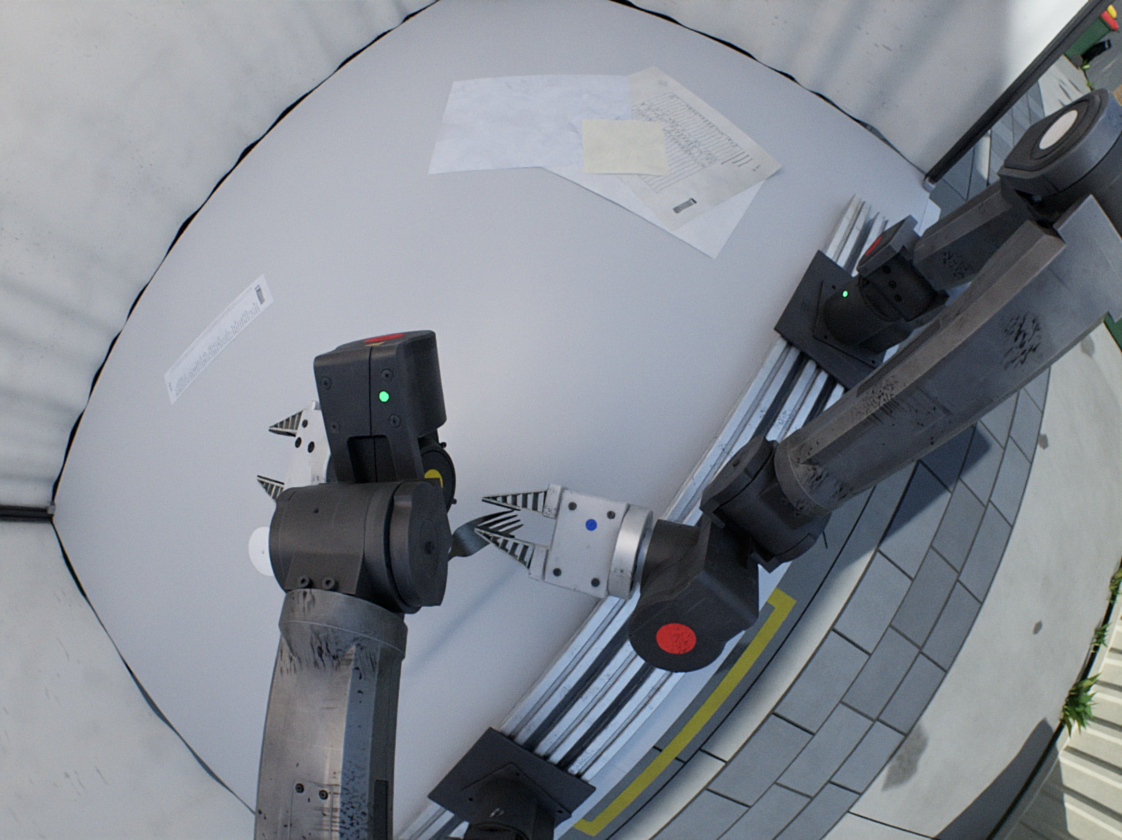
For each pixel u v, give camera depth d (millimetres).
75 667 313
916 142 514
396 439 208
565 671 417
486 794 353
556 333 496
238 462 472
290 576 149
